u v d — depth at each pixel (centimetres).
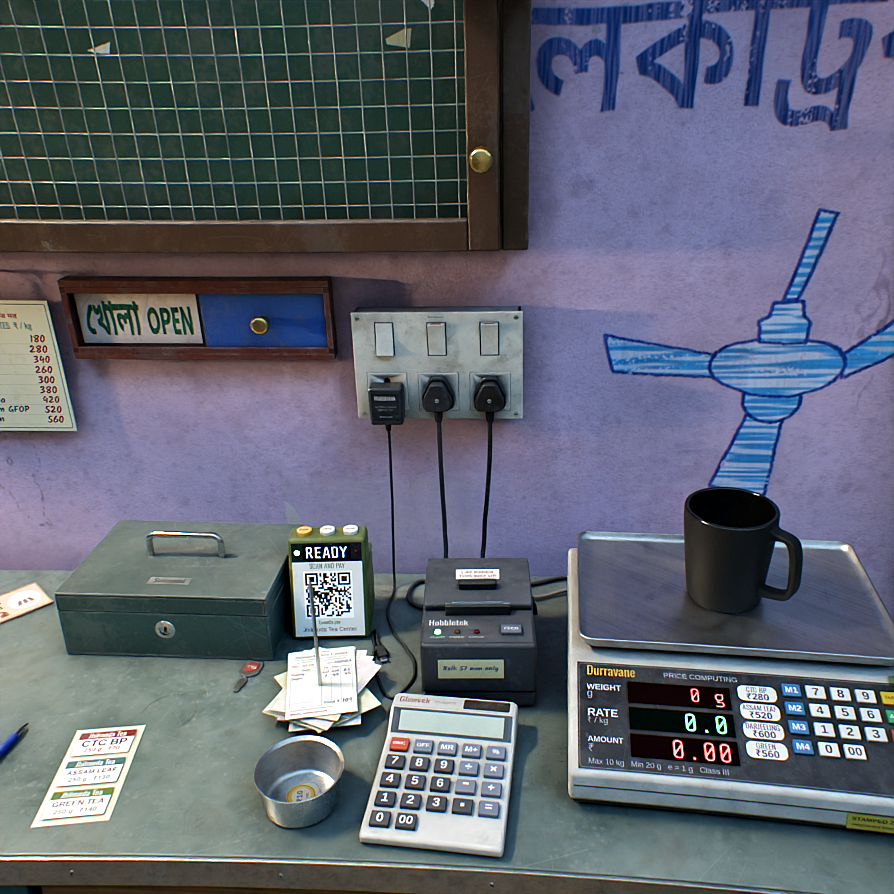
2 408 125.0
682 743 89.2
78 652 114.4
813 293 110.7
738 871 83.8
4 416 125.4
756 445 119.1
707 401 117.3
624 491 123.6
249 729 101.3
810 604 101.6
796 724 89.6
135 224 107.1
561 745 97.4
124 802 93.3
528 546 128.5
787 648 95.0
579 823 88.5
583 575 107.5
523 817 89.3
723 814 88.1
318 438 124.4
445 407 114.1
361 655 108.2
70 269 117.7
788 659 95.5
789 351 113.6
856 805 85.1
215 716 103.4
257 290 114.0
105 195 112.0
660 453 120.9
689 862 84.6
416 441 123.3
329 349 116.4
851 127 103.1
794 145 104.2
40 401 124.0
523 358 117.1
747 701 91.8
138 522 125.2
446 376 115.1
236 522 131.1
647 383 117.0
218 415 124.3
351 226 104.8
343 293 115.7
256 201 110.5
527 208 104.0
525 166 102.1
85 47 105.4
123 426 126.3
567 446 121.6
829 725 89.3
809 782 86.0
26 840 90.2
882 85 101.3
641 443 120.5
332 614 113.6
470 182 101.7
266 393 122.3
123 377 123.2
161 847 88.3
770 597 98.6
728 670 94.3
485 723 96.6
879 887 82.5
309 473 126.8
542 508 125.8
